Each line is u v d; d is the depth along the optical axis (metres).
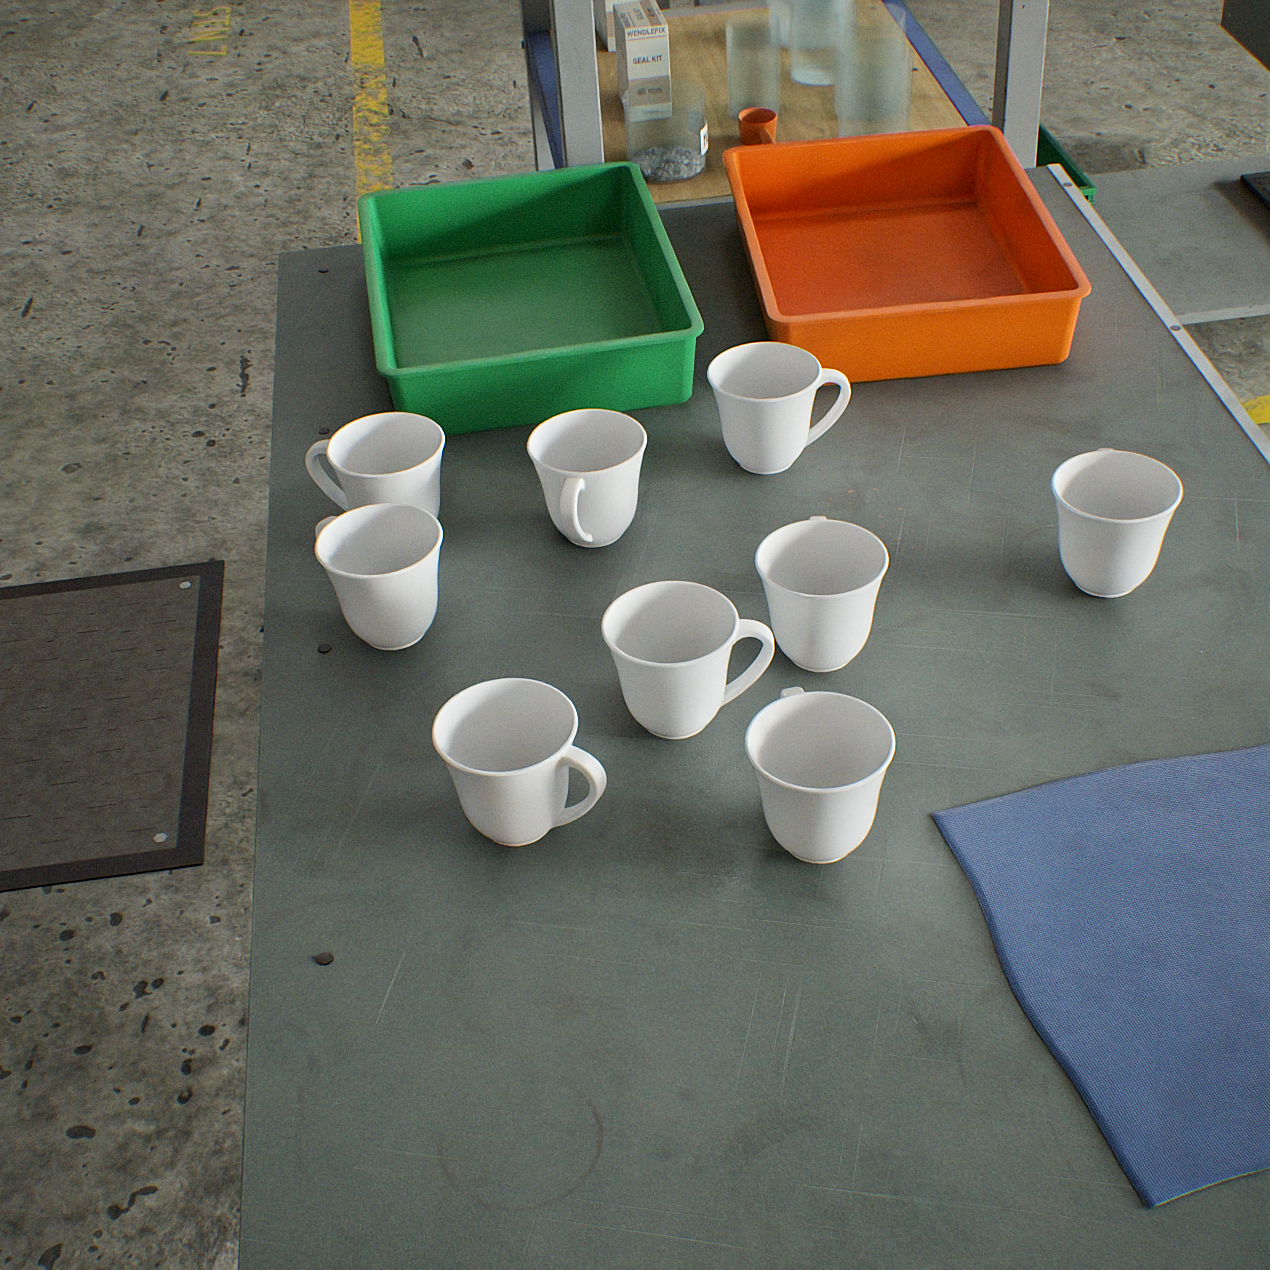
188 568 2.860
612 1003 1.059
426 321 1.697
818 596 1.211
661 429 1.537
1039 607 1.322
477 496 1.475
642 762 1.218
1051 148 3.080
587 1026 1.047
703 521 1.430
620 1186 0.962
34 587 2.845
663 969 1.077
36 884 2.339
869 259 1.741
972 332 1.546
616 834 1.166
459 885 1.139
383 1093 1.018
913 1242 0.927
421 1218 0.954
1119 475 1.329
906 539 1.396
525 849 1.161
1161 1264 0.909
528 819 1.133
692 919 1.106
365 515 1.326
